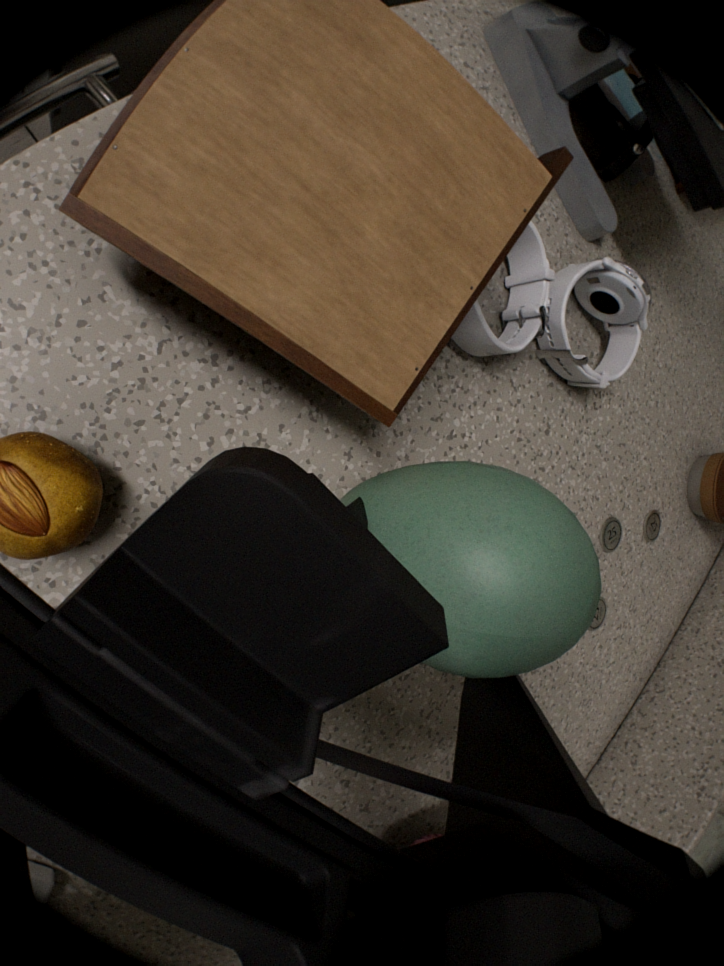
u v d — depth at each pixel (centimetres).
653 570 33.5
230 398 17.6
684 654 34.4
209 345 17.0
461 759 12.1
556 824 5.1
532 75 21.7
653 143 30.6
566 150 13.6
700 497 34.0
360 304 13.6
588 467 28.4
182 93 10.1
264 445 18.3
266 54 10.3
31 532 11.8
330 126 11.5
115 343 15.5
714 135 19.5
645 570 32.9
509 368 24.4
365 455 20.6
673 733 30.4
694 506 35.0
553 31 19.9
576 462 27.8
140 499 16.3
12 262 13.6
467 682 13.7
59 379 14.7
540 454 26.1
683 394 33.9
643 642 33.8
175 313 16.3
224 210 11.5
